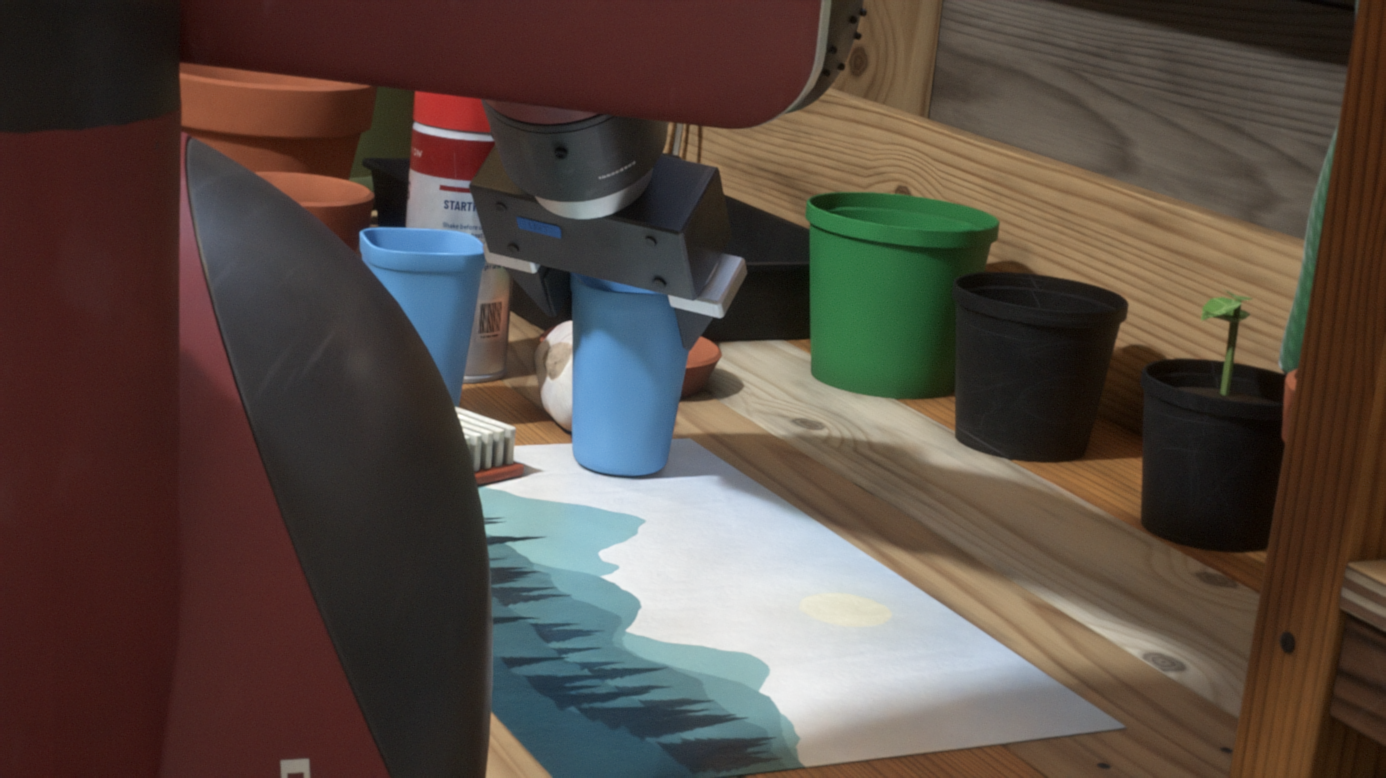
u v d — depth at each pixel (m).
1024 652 0.992
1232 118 1.453
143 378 0.319
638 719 0.878
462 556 0.391
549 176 1.041
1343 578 0.731
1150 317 1.360
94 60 0.299
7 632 0.304
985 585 1.074
